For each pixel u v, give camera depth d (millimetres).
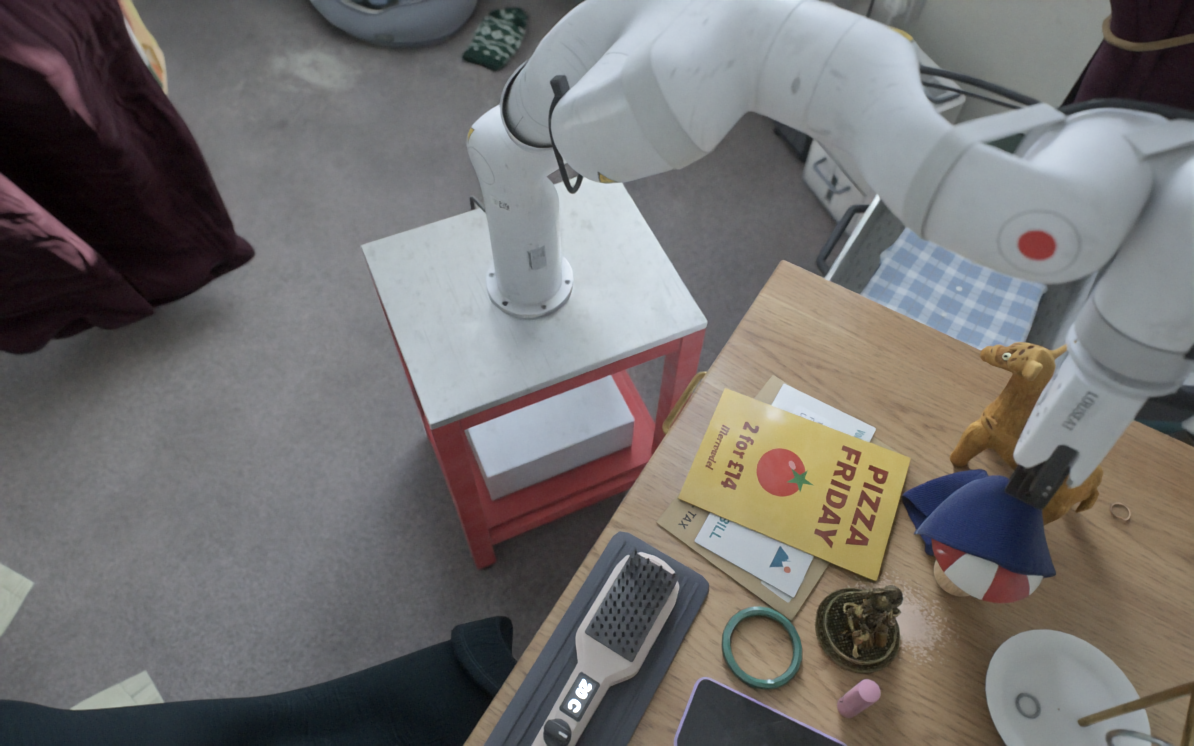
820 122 597
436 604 1596
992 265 533
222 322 1929
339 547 1654
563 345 1179
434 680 1052
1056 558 873
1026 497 704
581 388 1552
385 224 2083
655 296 1224
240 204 2114
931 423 953
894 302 1349
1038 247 501
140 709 870
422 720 1036
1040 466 660
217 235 1778
